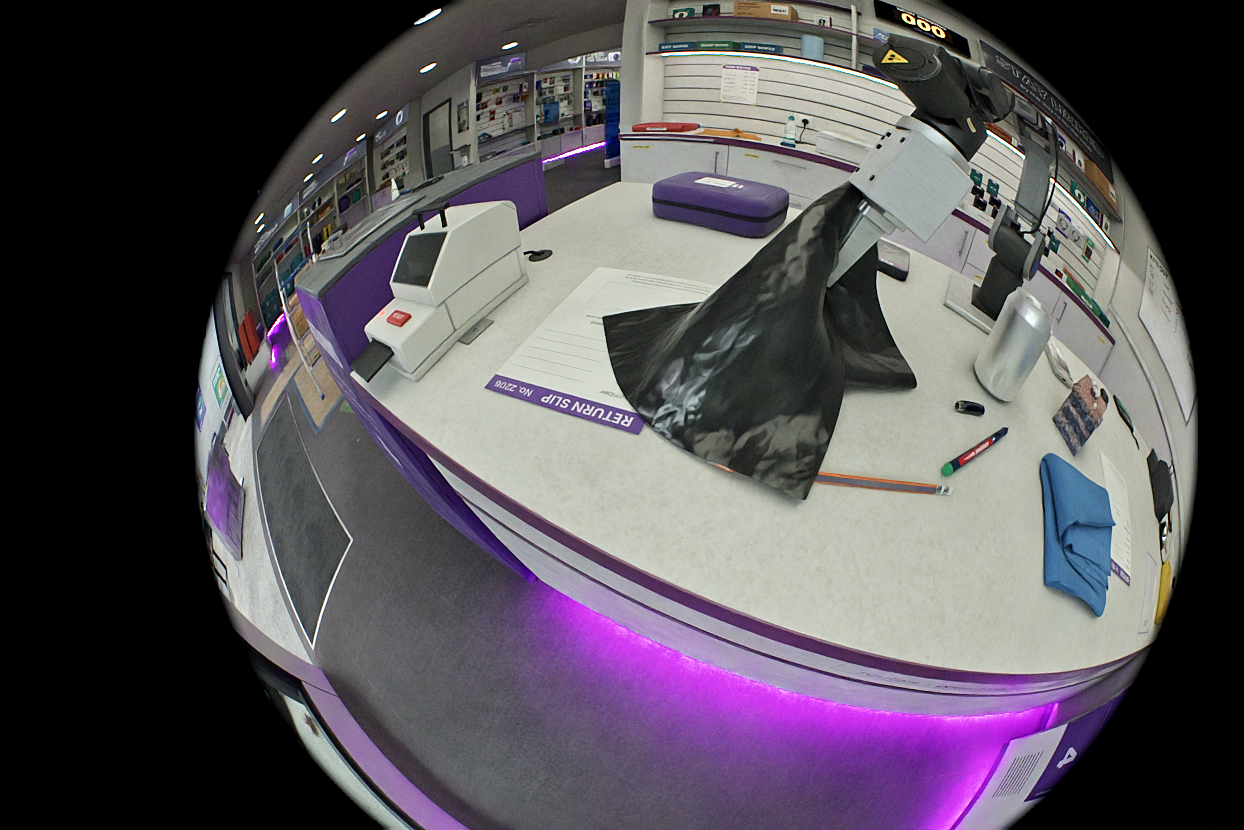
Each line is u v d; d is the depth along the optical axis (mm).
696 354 255
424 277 341
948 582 205
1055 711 450
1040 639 159
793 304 233
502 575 1064
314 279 259
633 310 359
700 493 245
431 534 1114
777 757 754
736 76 1294
